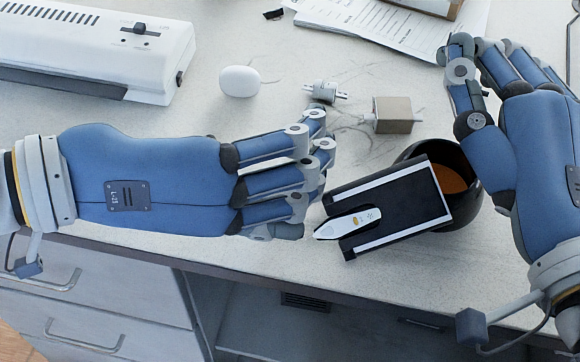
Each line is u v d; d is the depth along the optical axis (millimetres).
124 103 757
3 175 463
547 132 473
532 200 459
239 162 474
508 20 873
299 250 617
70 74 735
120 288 761
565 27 863
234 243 622
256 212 521
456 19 858
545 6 896
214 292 927
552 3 901
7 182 444
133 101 760
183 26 755
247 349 1010
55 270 763
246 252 615
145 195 477
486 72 523
